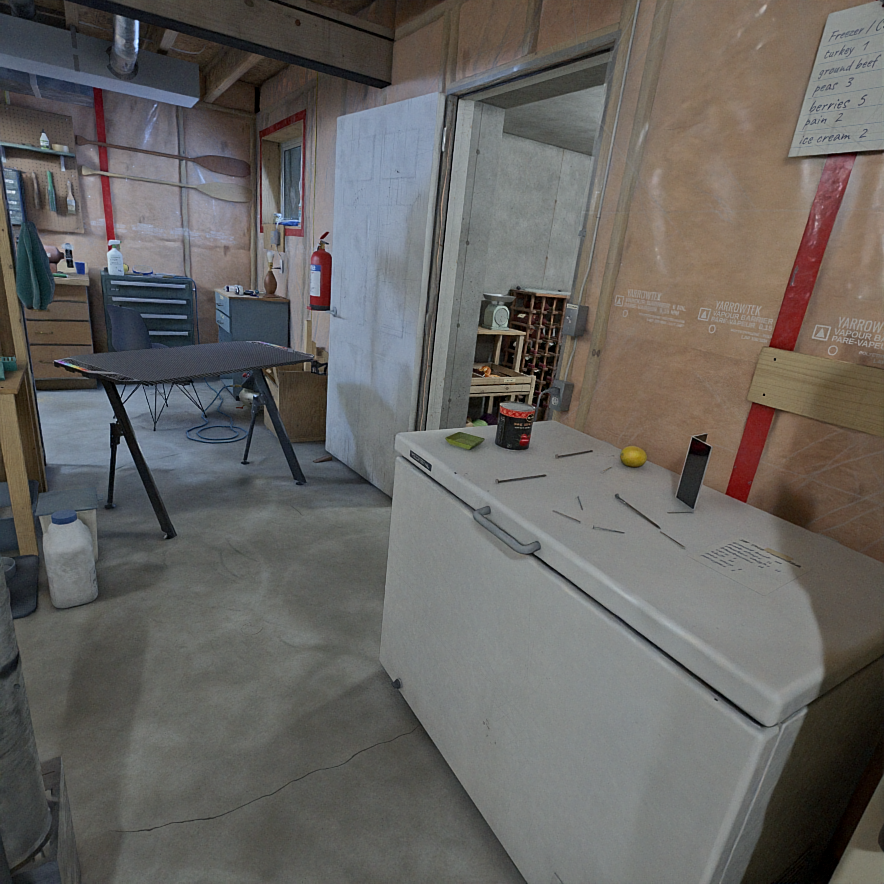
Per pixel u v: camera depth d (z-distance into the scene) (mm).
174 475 3182
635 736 933
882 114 1126
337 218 3270
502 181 3866
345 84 3391
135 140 4673
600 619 978
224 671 1802
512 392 3911
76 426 3756
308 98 3931
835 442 1274
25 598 2031
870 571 1081
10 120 4206
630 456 1490
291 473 3388
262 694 1728
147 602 2089
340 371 3475
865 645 851
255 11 2482
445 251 2693
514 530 1156
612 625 957
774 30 1311
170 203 4956
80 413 4013
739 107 1394
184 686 1725
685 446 1604
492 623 1267
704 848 837
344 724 1653
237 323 4508
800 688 745
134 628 1948
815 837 1152
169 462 3349
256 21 2497
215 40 2514
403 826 1378
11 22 3136
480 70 2273
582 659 1026
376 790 1462
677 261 1576
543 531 1096
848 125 1178
